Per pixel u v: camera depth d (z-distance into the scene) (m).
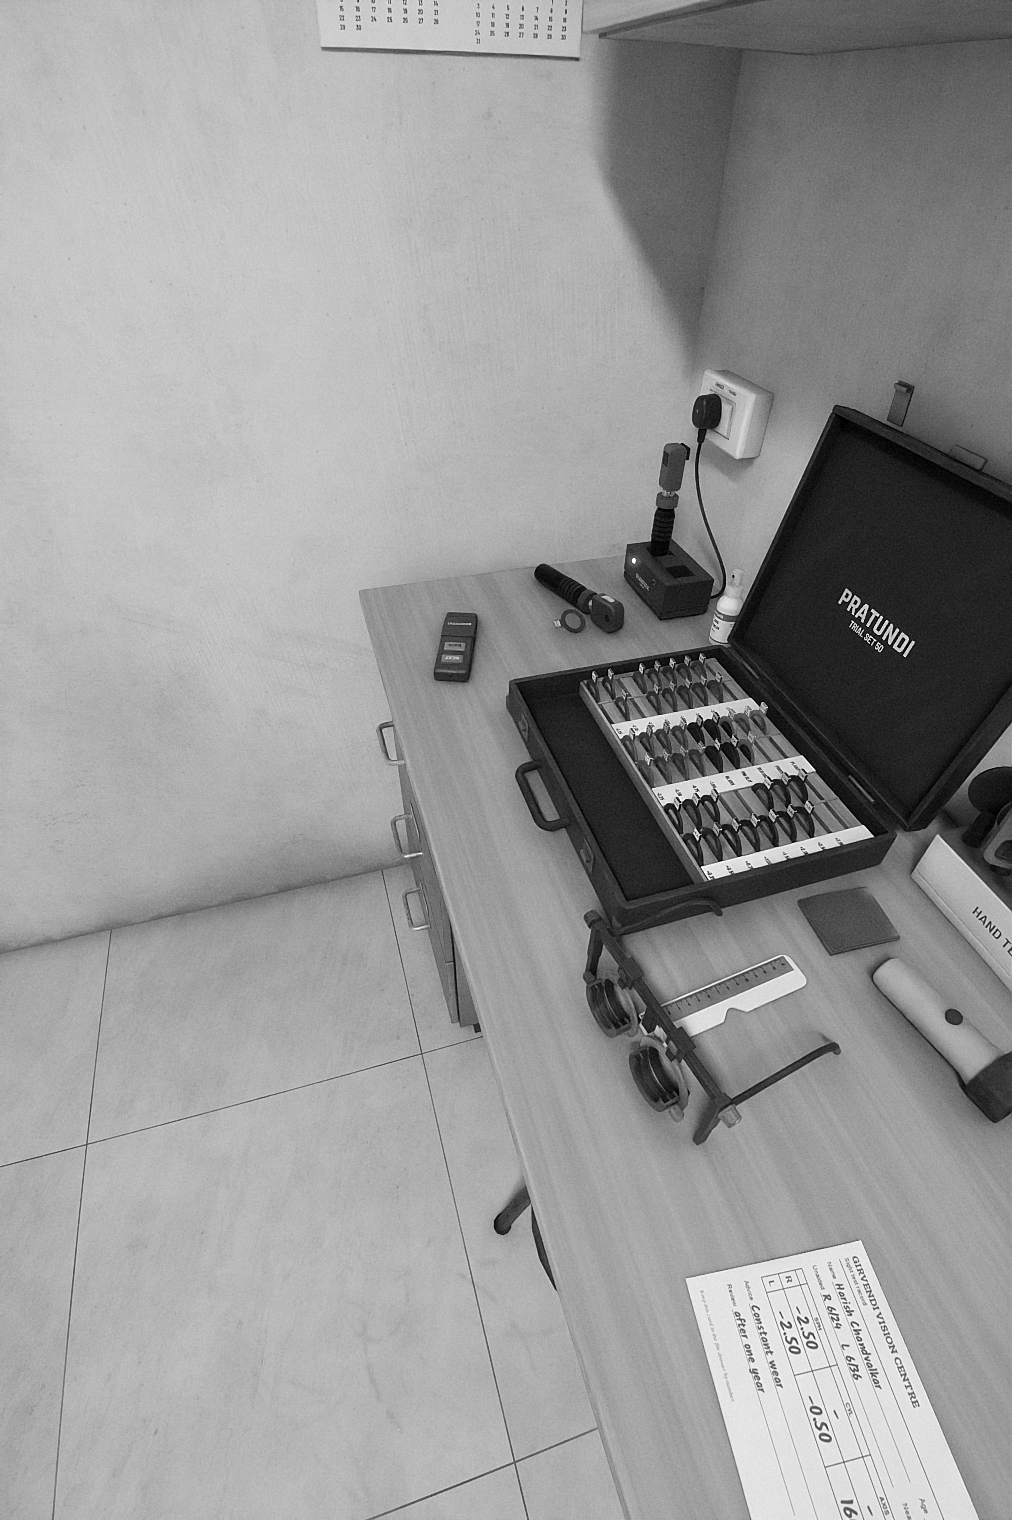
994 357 0.615
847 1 0.446
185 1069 1.292
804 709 0.811
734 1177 0.497
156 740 1.234
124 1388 0.949
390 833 1.574
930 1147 0.512
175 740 1.246
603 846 0.713
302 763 1.367
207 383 0.902
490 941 0.640
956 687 0.643
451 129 0.802
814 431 0.855
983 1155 0.508
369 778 1.446
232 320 0.865
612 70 0.807
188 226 0.790
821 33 0.583
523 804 0.768
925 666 0.673
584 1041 0.572
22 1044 1.316
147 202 0.765
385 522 1.099
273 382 0.924
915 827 0.679
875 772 0.732
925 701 0.674
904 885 0.694
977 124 0.581
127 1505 0.860
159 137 0.732
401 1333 1.009
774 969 0.620
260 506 1.026
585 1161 0.505
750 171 0.864
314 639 1.198
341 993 1.414
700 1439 0.392
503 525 1.163
